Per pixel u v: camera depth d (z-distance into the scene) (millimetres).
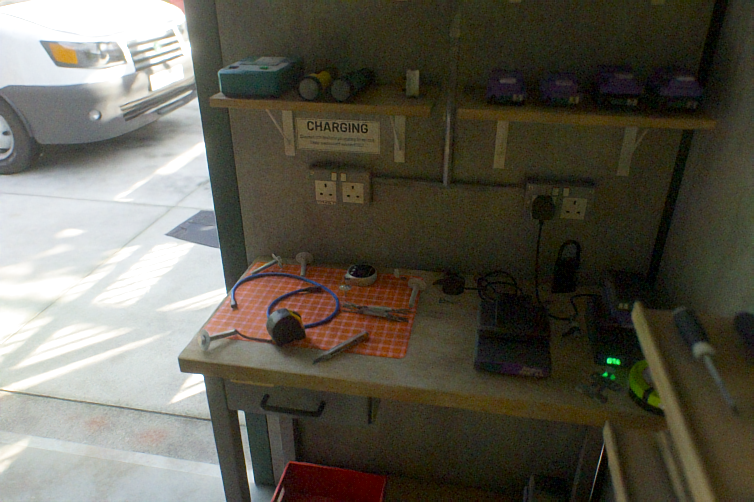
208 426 2205
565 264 1322
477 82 1225
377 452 1792
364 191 1347
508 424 1642
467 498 1728
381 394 1092
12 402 2323
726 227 993
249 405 1215
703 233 1092
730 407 636
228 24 1267
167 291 3070
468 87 1217
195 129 5796
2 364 2534
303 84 1108
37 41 4030
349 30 1225
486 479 1759
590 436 1534
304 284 1392
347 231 1450
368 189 1343
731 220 975
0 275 3222
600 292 1362
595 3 1116
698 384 689
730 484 561
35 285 3126
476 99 1122
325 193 1368
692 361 727
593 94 1093
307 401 1178
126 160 4956
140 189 4363
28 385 2413
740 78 989
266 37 1264
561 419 1040
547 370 1068
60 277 3201
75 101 4235
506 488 1760
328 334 1212
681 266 1193
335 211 1431
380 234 1437
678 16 1100
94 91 4270
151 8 5157
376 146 1332
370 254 1469
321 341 1191
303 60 1246
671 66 1142
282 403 1194
